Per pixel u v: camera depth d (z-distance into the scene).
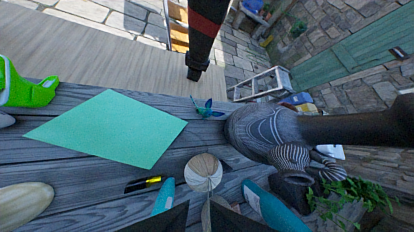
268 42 2.653
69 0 1.029
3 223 0.098
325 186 0.240
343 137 0.084
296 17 2.085
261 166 0.281
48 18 0.235
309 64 1.846
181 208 0.053
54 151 0.141
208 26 0.119
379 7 1.203
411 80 1.014
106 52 0.261
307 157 0.091
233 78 1.700
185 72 0.347
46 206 0.121
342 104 1.442
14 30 0.202
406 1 1.056
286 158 0.095
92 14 1.076
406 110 0.058
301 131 0.108
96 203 0.143
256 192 0.196
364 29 1.297
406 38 1.046
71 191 0.135
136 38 1.195
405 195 0.300
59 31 0.235
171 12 0.940
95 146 0.153
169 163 0.193
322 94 1.653
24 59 0.193
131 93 0.211
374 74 1.213
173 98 0.247
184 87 0.322
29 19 0.219
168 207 0.110
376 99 1.191
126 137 0.173
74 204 0.132
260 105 0.155
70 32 0.244
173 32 1.152
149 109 0.205
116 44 0.281
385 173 0.512
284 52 2.325
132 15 1.299
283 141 0.114
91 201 0.138
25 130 0.138
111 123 0.171
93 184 0.145
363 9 1.312
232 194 0.220
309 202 0.201
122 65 0.266
